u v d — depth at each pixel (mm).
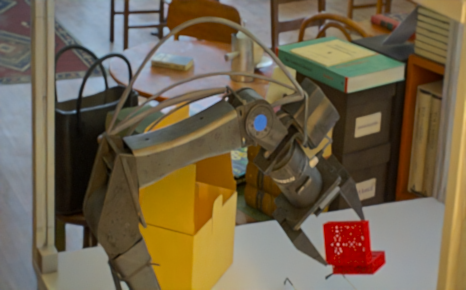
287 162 1610
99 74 6735
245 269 2285
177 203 2058
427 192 2970
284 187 1642
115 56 3609
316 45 2993
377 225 2532
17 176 5221
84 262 2264
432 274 2323
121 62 4157
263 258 2337
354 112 2861
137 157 1503
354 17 8511
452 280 854
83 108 3764
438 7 839
